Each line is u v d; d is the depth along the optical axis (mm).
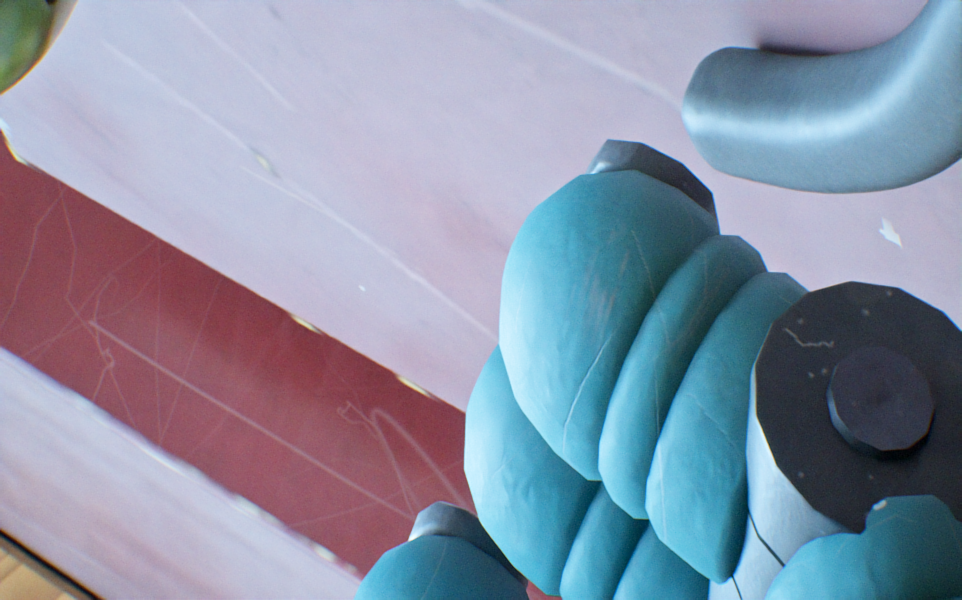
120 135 379
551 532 160
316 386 415
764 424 138
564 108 278
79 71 368
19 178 447
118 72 358
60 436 453
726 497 141
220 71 333
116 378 426
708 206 151
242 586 456
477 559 174
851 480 137
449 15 278
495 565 175
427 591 171
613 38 258
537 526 161
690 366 142
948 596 133
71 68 369
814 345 141
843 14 227
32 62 258
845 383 139
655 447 143
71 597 555
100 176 400
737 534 142
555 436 148
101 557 519
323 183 342
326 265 367
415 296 354
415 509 402
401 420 409
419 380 381
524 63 276
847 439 138
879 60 219
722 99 237
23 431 470
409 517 402
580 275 144
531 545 162
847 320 142
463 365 364
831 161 226
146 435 421
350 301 372
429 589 171
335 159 332
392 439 408
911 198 246
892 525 135
